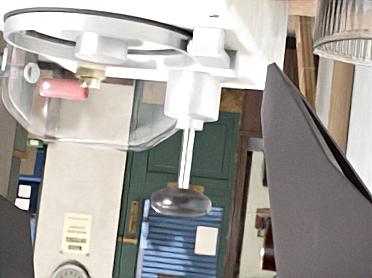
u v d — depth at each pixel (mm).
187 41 532
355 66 2164
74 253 7185
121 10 496
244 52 573
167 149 7226
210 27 512
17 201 7431
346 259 114
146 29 510
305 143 141
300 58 4381
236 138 7187
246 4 516
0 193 3008
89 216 7200
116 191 7202
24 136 3367
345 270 113
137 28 507
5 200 195
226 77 572
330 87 2189
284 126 148
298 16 4265
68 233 7201
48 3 499
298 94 168
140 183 7215
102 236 7180
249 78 668
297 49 4671
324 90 2543
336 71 2178
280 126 149
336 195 126
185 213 656
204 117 665
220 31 510
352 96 2159
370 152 1566
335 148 162
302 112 149
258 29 569
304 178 133
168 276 7140
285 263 120
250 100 5148
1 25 576
